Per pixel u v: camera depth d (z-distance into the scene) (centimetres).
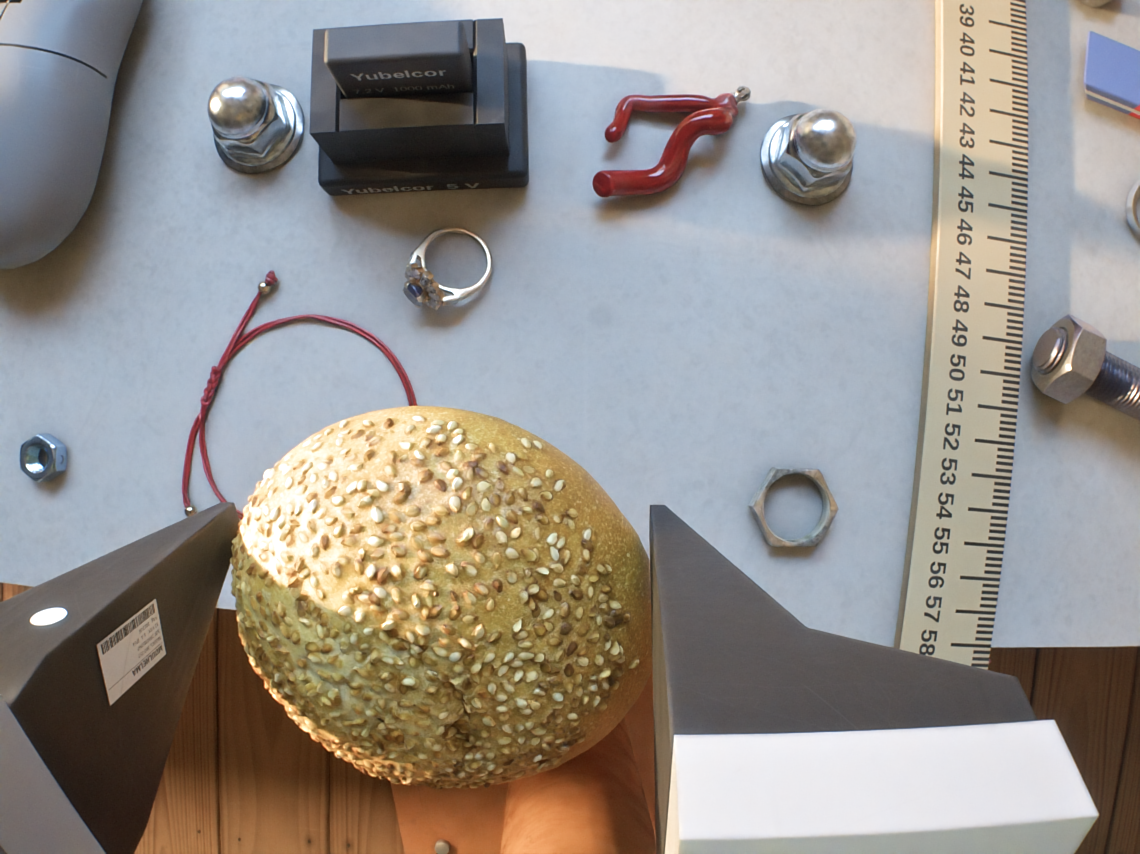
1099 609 23.1
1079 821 6.2
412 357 22.7
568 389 22.8
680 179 22.8
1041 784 6.5
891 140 22.8
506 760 12.7
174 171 22.6
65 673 9.0
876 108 22.8
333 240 22.7
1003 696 7.7
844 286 22.9
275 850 96.7
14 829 7.8
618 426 22.8
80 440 22.6
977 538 22.5
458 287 22.7
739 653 8.7
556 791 54.6
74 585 10.5
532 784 57.8
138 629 10.6
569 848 46.1
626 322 22.8
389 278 22.7
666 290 22.8
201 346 22.6
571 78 22.7
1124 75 22.1
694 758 7.1
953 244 22.4
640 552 13.2
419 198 22.7
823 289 22.9
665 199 22.8
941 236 22.4
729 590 10.2
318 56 19.0
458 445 12.1
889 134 22.8
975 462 22.5
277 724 96.6
